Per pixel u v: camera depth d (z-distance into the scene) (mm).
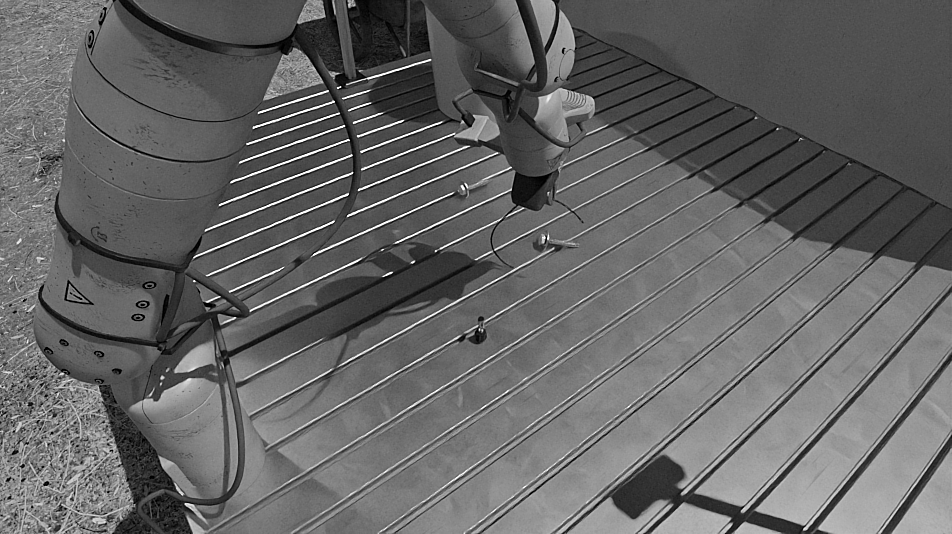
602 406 708
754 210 1001
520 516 608
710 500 621
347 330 804
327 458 654
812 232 959
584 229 958
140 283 355
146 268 345
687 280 872
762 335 794
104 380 425
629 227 963
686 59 1352
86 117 274
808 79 1136
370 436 684
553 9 435
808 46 1104
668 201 1017
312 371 742
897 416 712
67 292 359
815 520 616
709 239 943
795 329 817
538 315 817
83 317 372
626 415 713
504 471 645
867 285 867
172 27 231
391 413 698
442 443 671
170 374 493
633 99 1296
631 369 750
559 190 1038
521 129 548
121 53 242
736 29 1212
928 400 716
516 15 392
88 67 256
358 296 840
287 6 251
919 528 597
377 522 601
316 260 895
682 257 910
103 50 245
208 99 265
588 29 1570
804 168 1101
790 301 842
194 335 503
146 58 241
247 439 599
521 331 795
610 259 904
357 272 877
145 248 331
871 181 1093
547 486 632
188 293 472
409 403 709
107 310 367
